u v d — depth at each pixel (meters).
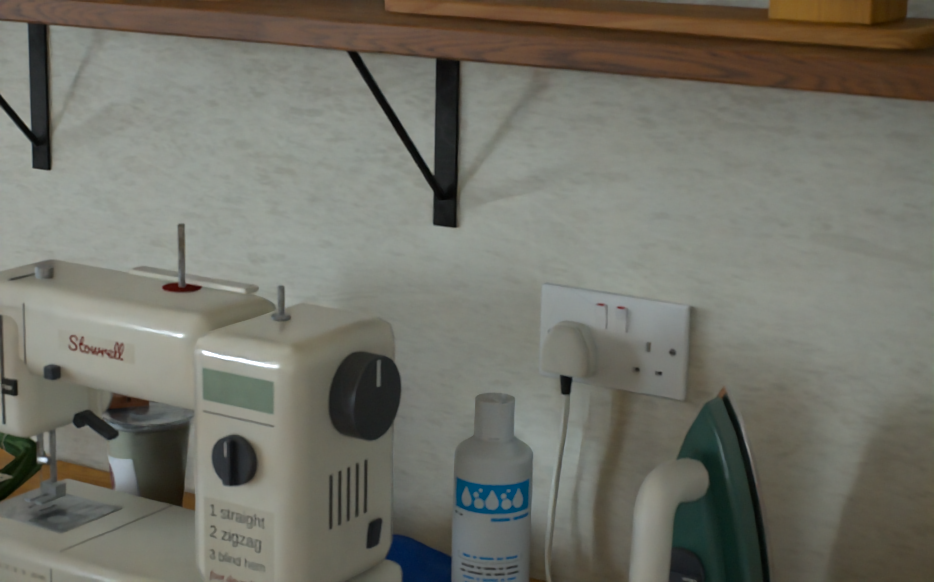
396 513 1.937
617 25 1.520
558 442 1.791
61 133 2.094
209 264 2.012
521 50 1.496
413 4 1.621
